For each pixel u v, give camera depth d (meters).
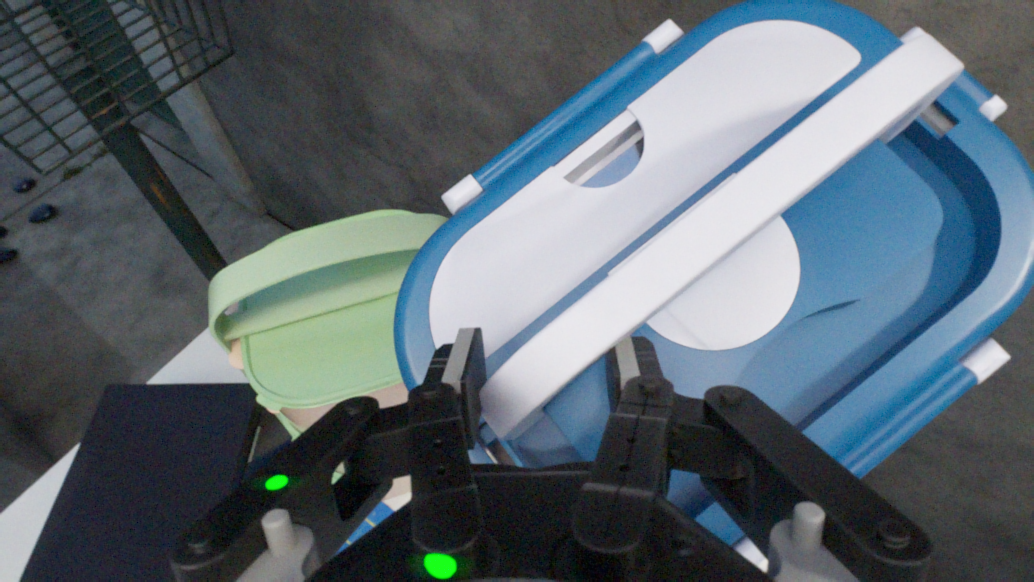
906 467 0.958
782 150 0.172
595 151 0.242
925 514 1.009
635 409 0.146
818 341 0.230
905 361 0.210
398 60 1.053
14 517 0.631
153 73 1.762
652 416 0.143
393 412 0.162
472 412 0.175
